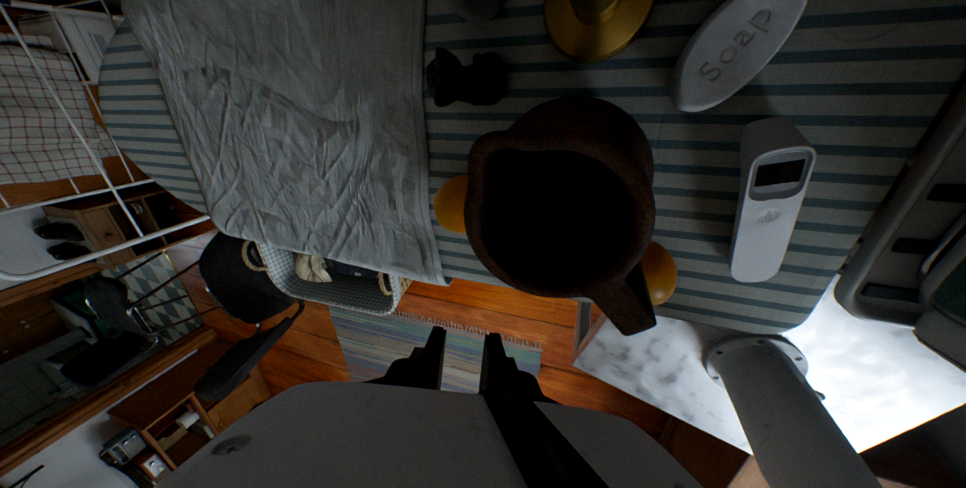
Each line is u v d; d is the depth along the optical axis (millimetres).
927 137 502
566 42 269
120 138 572
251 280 1343
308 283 1021
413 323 1813
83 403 2109
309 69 376
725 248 311
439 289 1630
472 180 178
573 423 74
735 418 556
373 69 349
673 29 253
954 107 230
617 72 278
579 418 77
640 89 277
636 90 279
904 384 439
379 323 1921
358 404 71
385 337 1964
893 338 419
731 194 289
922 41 213
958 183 248
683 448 1265
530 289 206
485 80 275
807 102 245
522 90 310
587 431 71
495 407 74
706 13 242
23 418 3374
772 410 392
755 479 866
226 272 1389
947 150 234
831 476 316
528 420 69
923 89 222
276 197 497
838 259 284
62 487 2044
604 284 188
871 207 261
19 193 1608
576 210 325
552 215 325
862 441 496
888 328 415
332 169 433
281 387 2837
